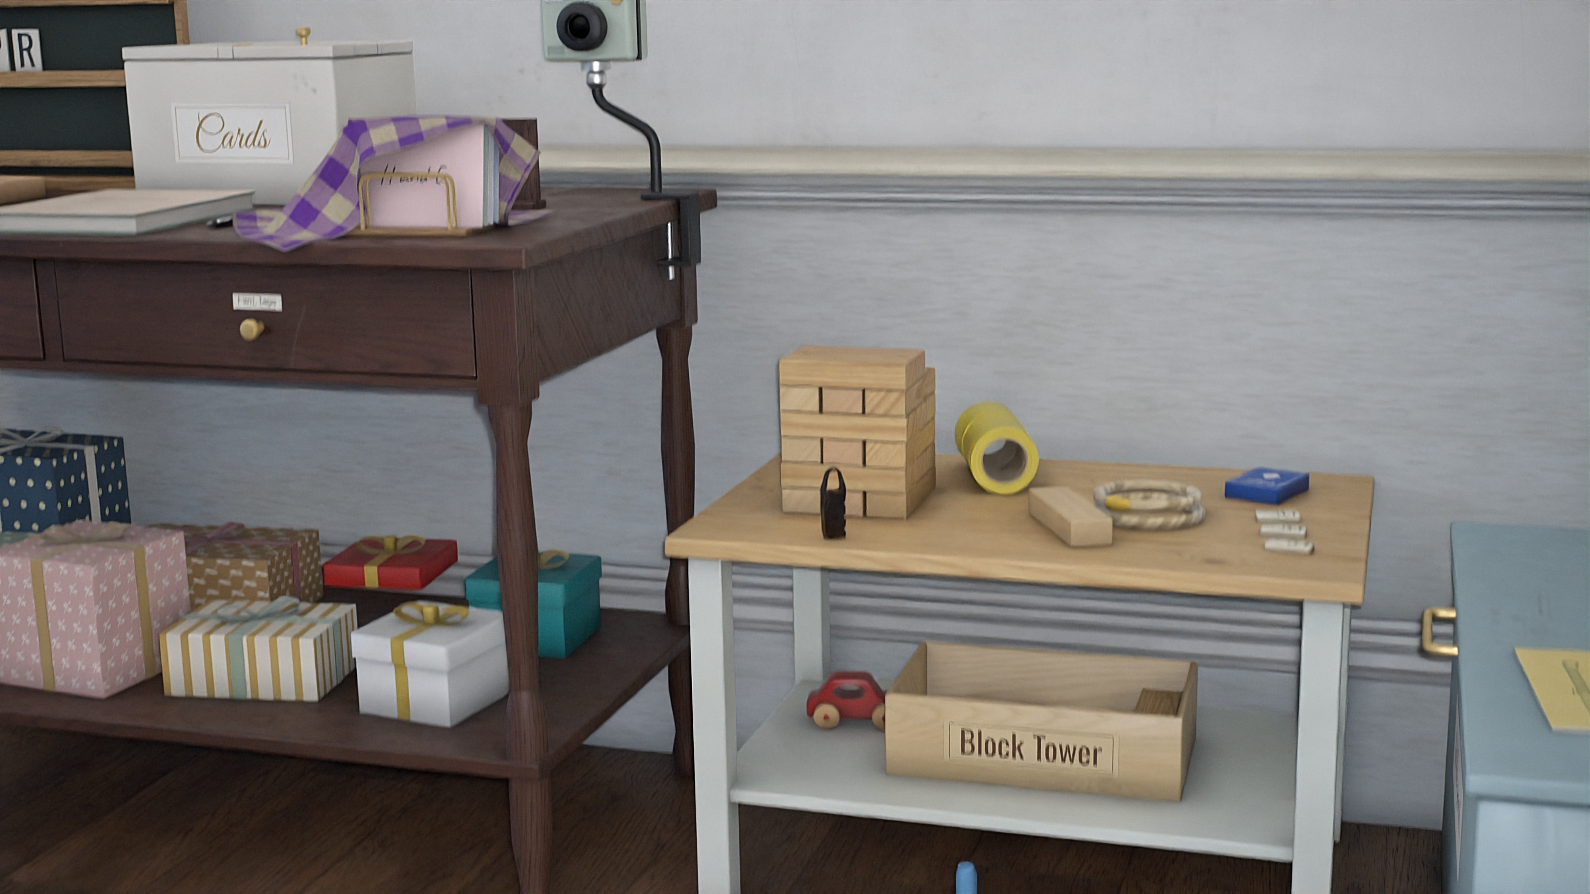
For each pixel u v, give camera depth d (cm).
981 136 250.8
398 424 285.0
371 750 224.9
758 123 259.1
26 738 290.9
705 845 229.1
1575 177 227.9
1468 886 168.4
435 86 271.6
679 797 264.9
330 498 291.1
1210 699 255.2
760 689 274.0
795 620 262.2
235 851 250.8
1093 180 245.4
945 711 227.1
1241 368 247.5
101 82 272.7
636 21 242.8
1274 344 245.6
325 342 215.4
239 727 232.1
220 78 246.8
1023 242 252.2
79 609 240.7
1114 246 248.8
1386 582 248.0
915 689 241.3
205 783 272.8
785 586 271.7
